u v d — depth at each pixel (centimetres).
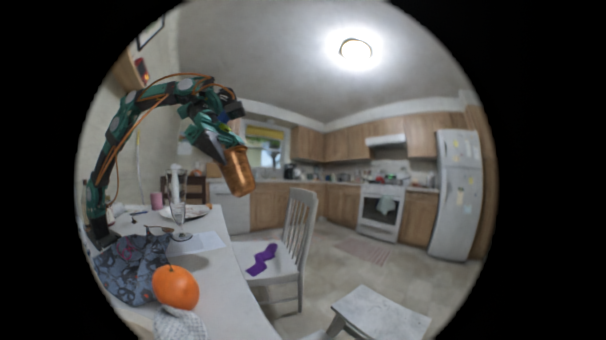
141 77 20.3
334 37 61.3
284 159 287.8
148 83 37.7
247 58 98.9
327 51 84.6
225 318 9.9
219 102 25.2
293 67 119.6
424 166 135.8
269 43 78.0
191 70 92.3
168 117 108.8
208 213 58.2
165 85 15.6
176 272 10.3
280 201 223.0
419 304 30.4
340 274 103.6
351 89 148.3
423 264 74.2
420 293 40.6
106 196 13.8
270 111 224.5
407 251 113.3
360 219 194.0
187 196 81.9
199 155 195.3
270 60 106.4
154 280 7.1
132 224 24.4
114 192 29.4
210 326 7.6
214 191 163.5
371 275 92.0
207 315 9.3
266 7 27.5
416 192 119.0
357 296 32.7
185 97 20.7
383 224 157.2
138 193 62.8
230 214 177.4
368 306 26.1
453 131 49.7
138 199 62.4
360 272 100.9
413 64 46.7
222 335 6.8
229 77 130.2
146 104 15.7
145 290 6.1
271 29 57.7
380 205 160.3
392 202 144.0
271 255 71.6
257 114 216.4
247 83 150.9
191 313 7.8
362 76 112.2
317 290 85.2
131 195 51.4
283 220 228.2
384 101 151.1
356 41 57.1
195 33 36.2
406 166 167.9
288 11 33.9
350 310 26.8
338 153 273.6
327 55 91.1
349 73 114.2
